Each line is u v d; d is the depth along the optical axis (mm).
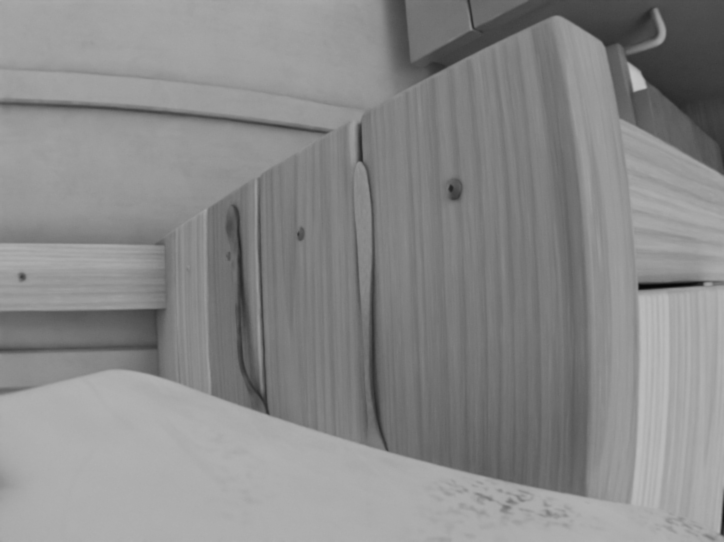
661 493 142
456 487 51
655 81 698
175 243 442
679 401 149
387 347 177
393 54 753
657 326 139
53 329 478
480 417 140
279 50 646
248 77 620
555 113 118
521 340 129
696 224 202
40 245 406
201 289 365
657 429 138
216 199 590
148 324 537
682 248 189
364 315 185
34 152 473
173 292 442
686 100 758
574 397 114
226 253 318
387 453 58
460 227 148
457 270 149
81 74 493
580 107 114
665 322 143
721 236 226
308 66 669
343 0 709
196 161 579
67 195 494
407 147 168
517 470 128
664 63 630
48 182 482
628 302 119
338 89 693
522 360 128
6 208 455
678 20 506
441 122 154
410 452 166
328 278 211
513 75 129
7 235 455
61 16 487
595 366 110
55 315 481
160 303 467
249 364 286
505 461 132
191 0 579
